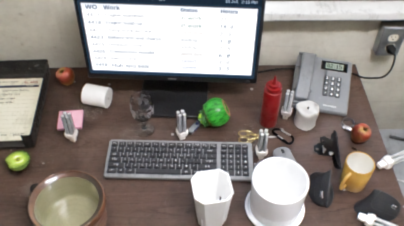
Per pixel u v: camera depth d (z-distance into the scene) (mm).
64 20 1598
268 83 1459
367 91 1904
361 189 1389
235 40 1429
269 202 1218
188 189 1396
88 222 1202
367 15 1549
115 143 1474
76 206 1340
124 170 1417
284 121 1583
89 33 1426
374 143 1528
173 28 1406
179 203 1364
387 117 2024
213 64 1492
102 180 1411
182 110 1445
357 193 1399
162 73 1522
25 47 1675
